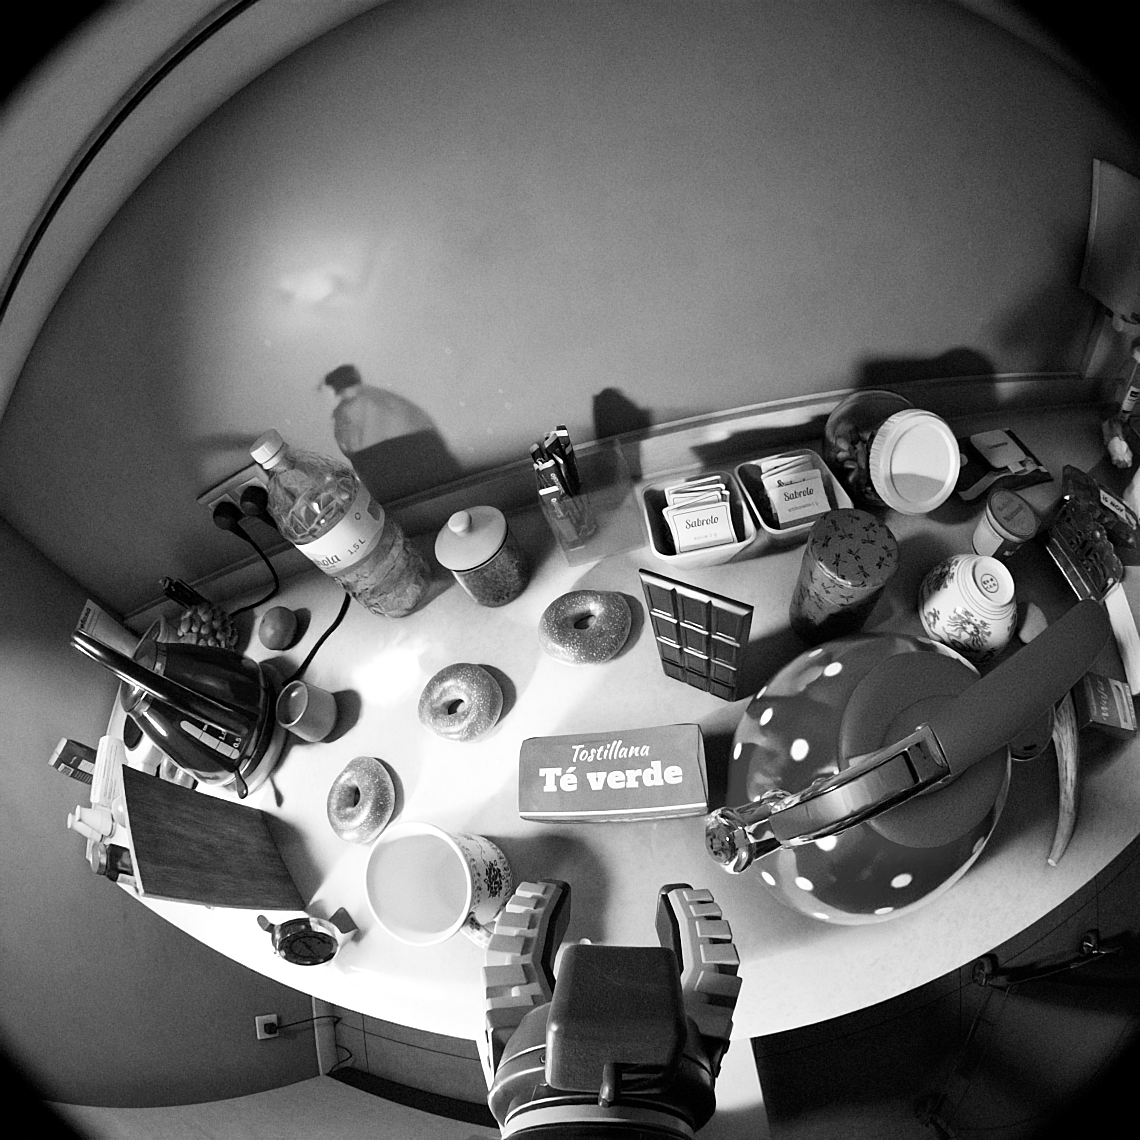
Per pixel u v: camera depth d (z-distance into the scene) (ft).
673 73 0.608
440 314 1.213
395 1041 2.616
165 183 0.584
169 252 0.783
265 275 0.976
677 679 1.259
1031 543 1.056
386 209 0.903
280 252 0.929
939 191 0.717
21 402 0.897
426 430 1.584
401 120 0.687
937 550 1.205
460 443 1.652
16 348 0.599
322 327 1.176
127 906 1.591
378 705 1.540
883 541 0.913
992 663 0.940
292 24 0.277
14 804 1.031
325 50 0.438
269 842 1.281
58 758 1.433
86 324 0.826
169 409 1.267
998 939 0.503
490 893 0.915
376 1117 1.540
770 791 0.703
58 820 1.359
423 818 1.247
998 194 0.614
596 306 1.233
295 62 0.439
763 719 0.840
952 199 0.721
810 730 0.686
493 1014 0.232
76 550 1.794
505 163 0.840
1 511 1.315
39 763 1.373
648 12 0.445
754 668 1.226
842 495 1.256
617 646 1.352
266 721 1.507
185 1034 1.291
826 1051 1.747
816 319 1.235
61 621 1.859
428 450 1.664
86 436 1.213
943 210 0.770
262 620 1.827
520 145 0.799
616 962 0.201
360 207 0.881
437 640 1.630
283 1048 2.046
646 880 0.985
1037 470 1.102
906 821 0.489
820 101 0.595
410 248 1.018
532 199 0.937
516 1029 0.219
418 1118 1.662
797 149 0.750
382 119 0.672
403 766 1.371
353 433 1.550
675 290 1.187
